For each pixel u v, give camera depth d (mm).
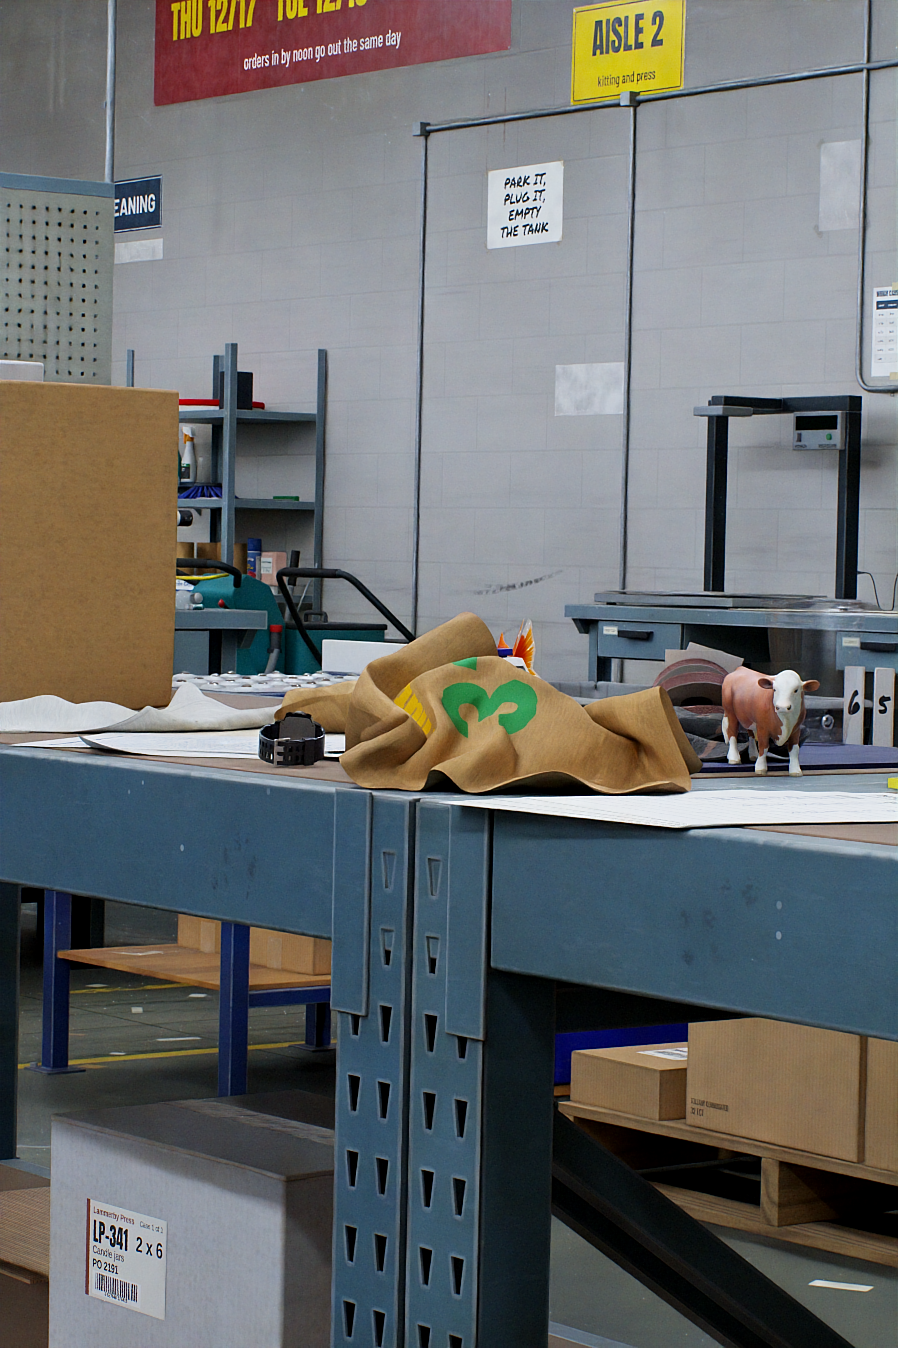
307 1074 6899
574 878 2113
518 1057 2206
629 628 10687
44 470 3192
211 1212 2887
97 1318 3022
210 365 13934
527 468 12286
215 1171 2881
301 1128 3028
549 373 12184
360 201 13098
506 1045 2200
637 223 11797
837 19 11005
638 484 11797
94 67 14645
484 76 12479
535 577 12251
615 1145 5767
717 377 11470
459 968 2201
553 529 12169
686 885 2030
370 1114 2285
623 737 2347
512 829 2162
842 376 10991
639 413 11792
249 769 2479
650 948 2056
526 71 12284
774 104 11243
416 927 2244
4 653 3178
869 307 10892
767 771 2590
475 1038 2188
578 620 10916
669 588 11669
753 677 2576
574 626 12077
